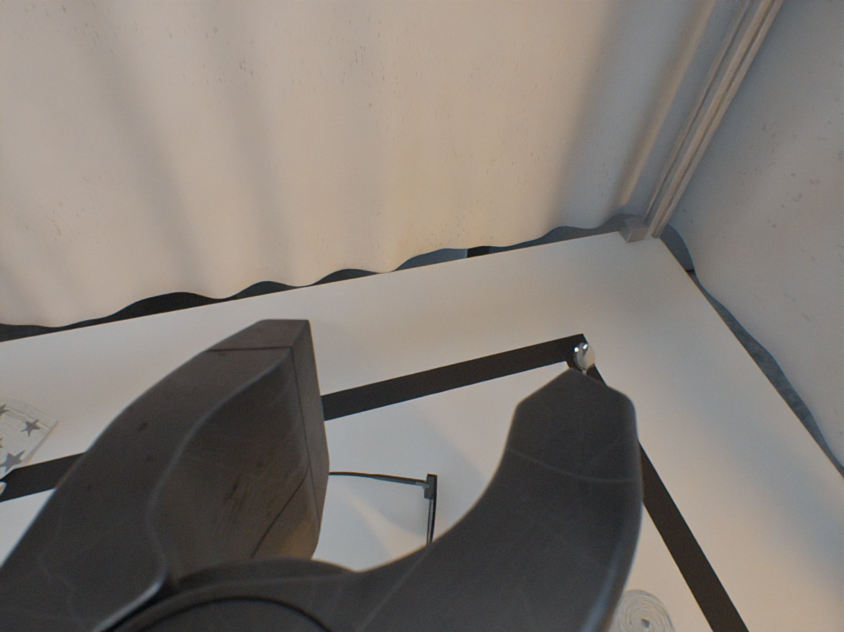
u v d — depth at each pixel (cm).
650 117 75.6
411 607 7.3
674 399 70.6
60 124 54.4
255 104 56.4
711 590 56.8
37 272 64.2
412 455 63.7
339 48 55.5
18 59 49.0
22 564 7.8
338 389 68.4
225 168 62.6
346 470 62.1
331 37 54.6
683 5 62.9
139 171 60.1
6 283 64.9
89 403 65.1
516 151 72.0
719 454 66.3
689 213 86.6
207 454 10.5
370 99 59.5
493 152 71.8
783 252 69.7
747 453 66.6
